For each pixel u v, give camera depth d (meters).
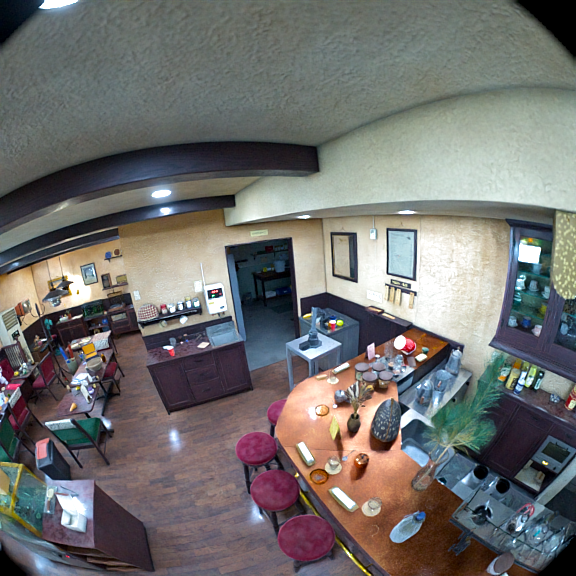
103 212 1.588
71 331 4.440
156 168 0.706
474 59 0.168
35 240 1.394
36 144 0.283
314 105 0.547
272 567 0.897
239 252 6.613
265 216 1.705
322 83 0.418
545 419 0.783
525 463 0.840
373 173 0.742
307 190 1.146
